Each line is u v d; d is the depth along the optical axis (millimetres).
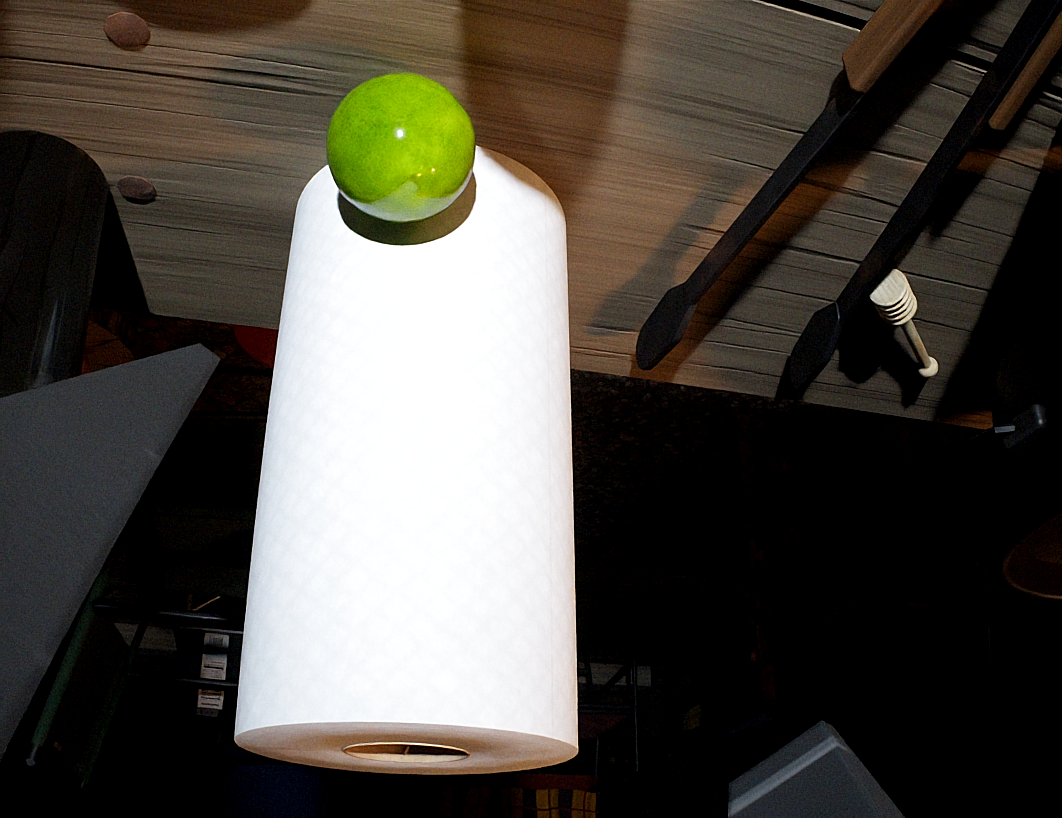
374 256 380
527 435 364
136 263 479
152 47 356
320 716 304
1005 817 5173
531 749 346
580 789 3783
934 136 397
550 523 359
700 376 580
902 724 6234
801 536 2201
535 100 386
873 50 333
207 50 359
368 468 339
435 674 309
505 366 369
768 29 350
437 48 362
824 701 3764
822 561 2115
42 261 367
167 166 416
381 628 313
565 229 450
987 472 1971
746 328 533
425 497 335
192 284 496
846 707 4145
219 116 391
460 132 350
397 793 6786
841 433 2165
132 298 506
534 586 341
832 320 494
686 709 3962
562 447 384
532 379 377
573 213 449
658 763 7233
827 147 377
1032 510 423
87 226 397
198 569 2077
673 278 493
